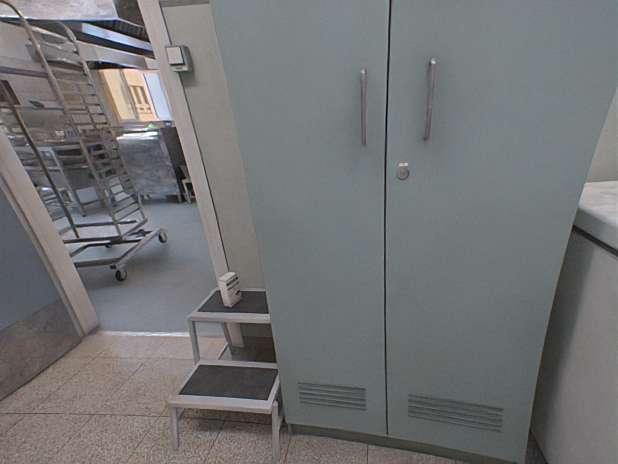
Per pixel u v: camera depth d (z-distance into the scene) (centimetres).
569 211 73.6
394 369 101.1
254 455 120.9
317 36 68.7
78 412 148.7
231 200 139.4
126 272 262.0
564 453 99.2
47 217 179.0
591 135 67.5
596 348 82.0
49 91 717.4
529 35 63.1
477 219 77.5
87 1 373.2
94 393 157.0
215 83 121.2
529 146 69.8
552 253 77.8
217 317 126.4
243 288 145.0
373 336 97.5
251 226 142.9
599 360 81.3
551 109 66.8
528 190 73.1
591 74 64.0
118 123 861.4
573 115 66.7
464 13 63.3
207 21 114.0
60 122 732.3
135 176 468.4
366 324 96.2
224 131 127.7
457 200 76.5
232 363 132.7
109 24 427.8
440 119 70.4
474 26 63.7
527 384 93.6
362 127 70.1
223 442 126.7
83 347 188.5
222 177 135.8
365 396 108.0
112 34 445.2
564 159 69.8
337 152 77.1
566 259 92.1
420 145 73.1
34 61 697.6
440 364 96.8
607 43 62.1
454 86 67.7
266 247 91.9
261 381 122.4
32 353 169.5
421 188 76.8
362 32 67.0
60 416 148.4
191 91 124.1
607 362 78.9
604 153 108.6
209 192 138.6
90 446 133.5
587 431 88.0
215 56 117.6
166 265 279.0
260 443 124.5
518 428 100.3
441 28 64.6
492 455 106.6
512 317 86.2
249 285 156.7
